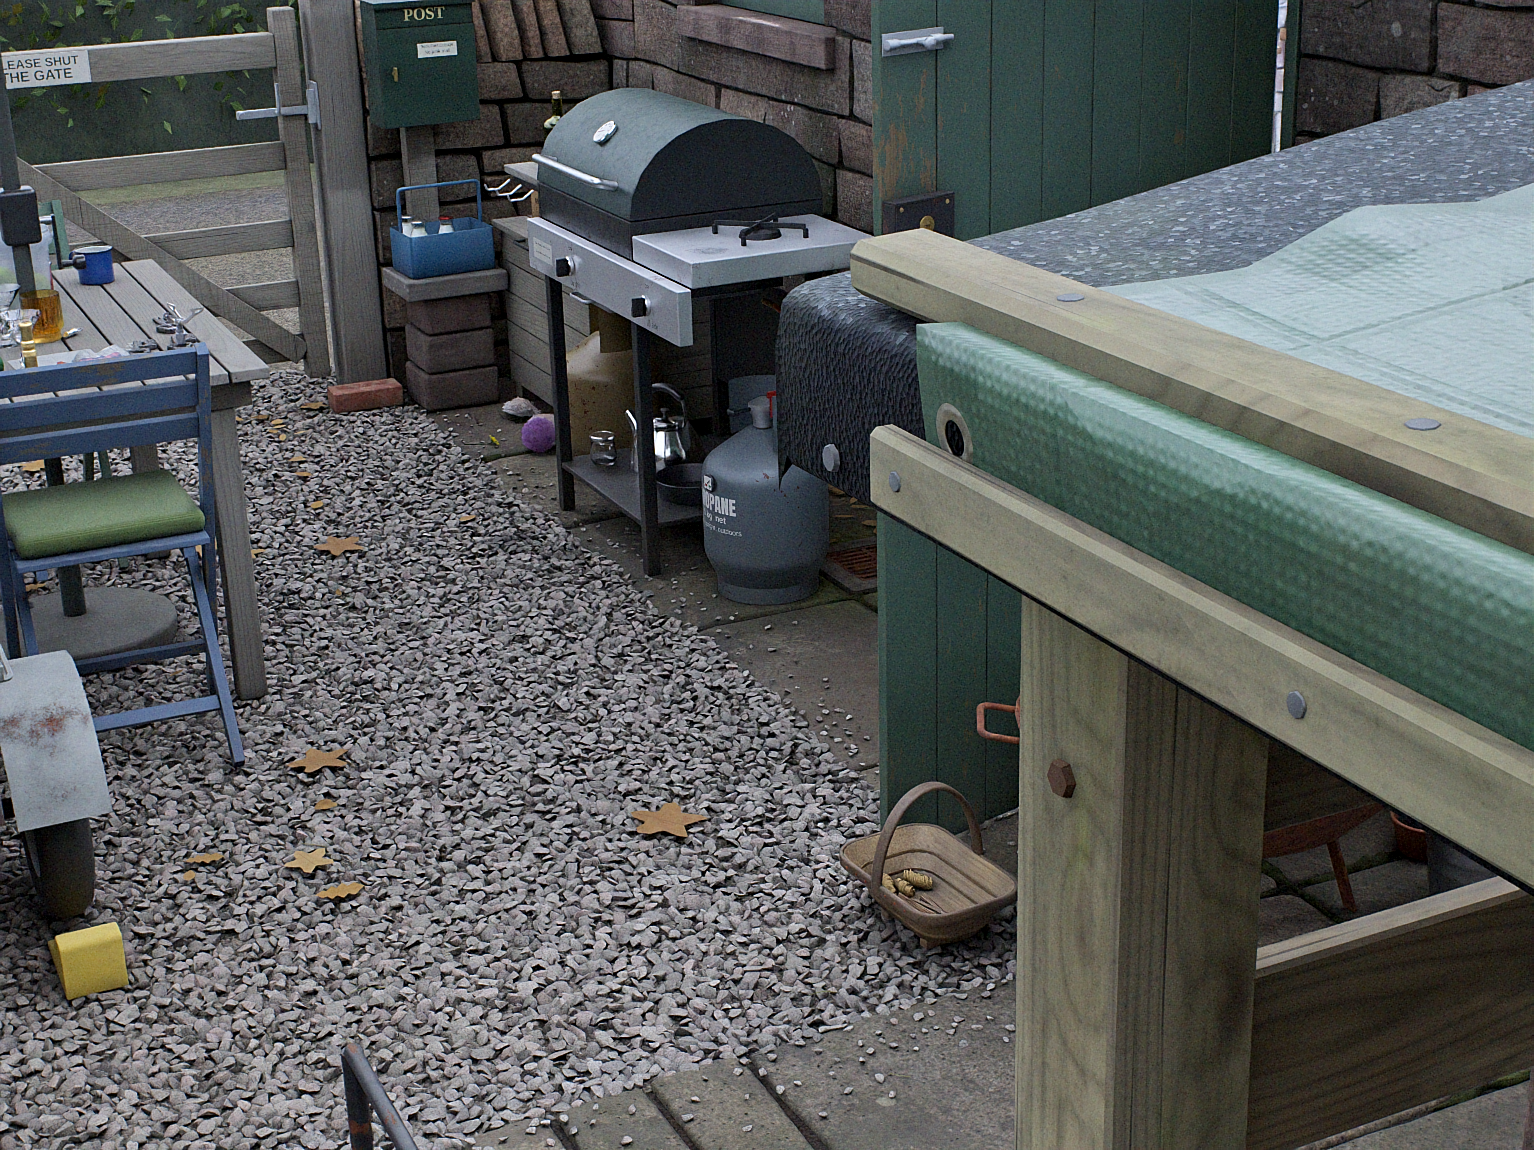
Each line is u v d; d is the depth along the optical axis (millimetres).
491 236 6719
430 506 5957
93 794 3635
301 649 5019
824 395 810
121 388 4369
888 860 3850
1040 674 842
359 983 3662
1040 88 3689
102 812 3638
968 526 689
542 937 3772
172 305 4643
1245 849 844
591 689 4752
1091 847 831
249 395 4557
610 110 5437
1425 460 533
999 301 698
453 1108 3299
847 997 3552
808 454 834
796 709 4648
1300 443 572
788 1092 3319
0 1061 3457
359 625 5175
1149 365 628
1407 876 3889
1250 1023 875
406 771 4408
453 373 6793
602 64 7028
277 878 4011
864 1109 3270
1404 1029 994
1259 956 954
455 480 6176
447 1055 3429
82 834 3682
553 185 5505
